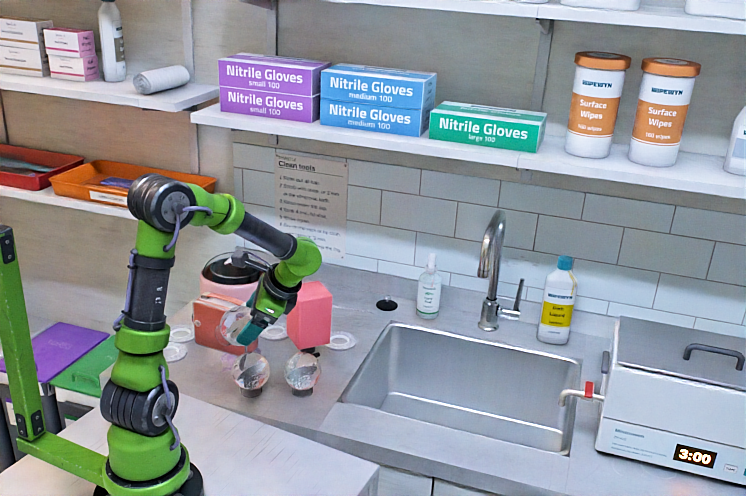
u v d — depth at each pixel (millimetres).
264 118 1703
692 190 1418
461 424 1822
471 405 1872
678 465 1361
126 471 1094
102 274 2313
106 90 1805
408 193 1864
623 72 1461
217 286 1773
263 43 1846
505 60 1673
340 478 1280
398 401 1898
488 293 1815
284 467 1299
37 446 1188
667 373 1307
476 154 1529
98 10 1962
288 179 1958
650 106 1448
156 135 2052
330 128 1648
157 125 2039
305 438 1375
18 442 1203
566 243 1780
